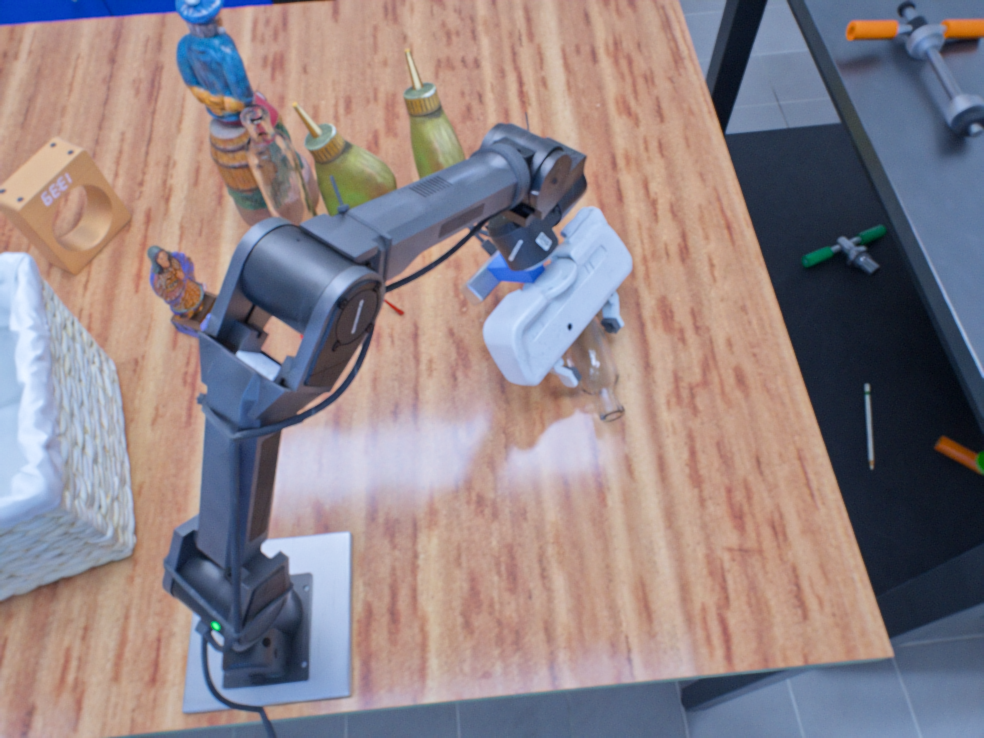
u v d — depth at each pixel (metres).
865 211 1.651
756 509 0.781
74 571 0.750
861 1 1.107
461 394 0.855
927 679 1.411
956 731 1.368
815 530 0.769
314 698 0.692
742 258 0.938
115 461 0.780
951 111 0.958
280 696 0.692
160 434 0.841
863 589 0.739
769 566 0.752
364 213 0.522
